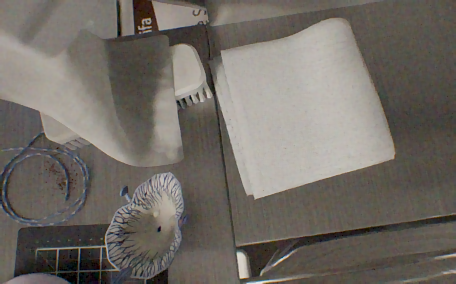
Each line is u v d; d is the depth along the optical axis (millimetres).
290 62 376
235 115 372
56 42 105
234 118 371
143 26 969
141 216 337
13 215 369
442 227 394
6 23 88
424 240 417
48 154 385
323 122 351
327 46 360
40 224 365
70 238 359
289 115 362
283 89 370
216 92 386
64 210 367
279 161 352
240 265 1010
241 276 1002
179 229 297
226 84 382
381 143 338
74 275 349
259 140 356
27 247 359
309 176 350
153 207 345
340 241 394
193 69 352
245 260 929
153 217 348
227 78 378
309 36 371
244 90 373
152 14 977
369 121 339
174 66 354
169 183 311
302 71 369
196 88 352
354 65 356
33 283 331
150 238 343
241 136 359
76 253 354
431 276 498
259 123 361
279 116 362
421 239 414
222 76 385
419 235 404
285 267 403
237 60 383
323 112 352
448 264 469
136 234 335
